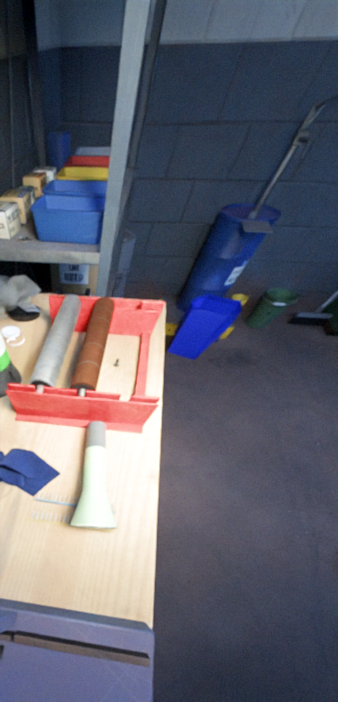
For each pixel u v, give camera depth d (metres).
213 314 1.403
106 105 1.122
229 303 1.484
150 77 0.779
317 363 1.696
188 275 1.803
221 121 1.124
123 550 0.325
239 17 0.896
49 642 0.243
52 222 0.602
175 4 0.889
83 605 0.295
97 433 0.371
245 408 1.509
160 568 1.074
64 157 0.917
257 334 1.863
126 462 0.390
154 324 0.510
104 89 1.082
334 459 1.325
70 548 0.327
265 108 1.075
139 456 0.395
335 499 1.215
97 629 0.257
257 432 1.420
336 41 0.916
